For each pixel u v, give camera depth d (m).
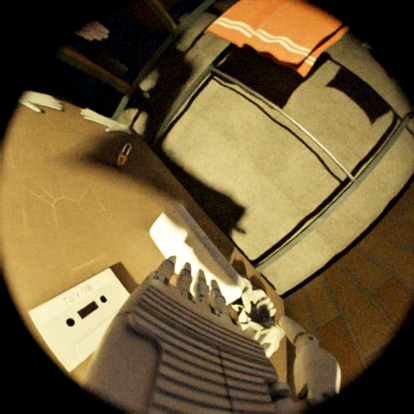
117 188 0.278
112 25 0.897
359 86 0.345
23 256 0.087
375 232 0.339
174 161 0.655
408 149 0.294
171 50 0.626
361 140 0.382
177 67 0.623
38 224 0.118
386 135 0.329
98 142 0.332
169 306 0.053
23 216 0.106
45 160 0.171
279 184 0.511
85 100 1.043
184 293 0.093
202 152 0.600
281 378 0.181
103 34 0.169
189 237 0.223
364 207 0.389
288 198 0.507
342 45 0.333
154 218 0.303
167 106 0.660
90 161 0.264
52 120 0.232
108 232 0.197
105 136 0.381
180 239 0.231
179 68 0.623
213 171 0.599
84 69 0.321
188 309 0.060
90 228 0.177
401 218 0.266
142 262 0.207
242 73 0.515
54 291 0.095
